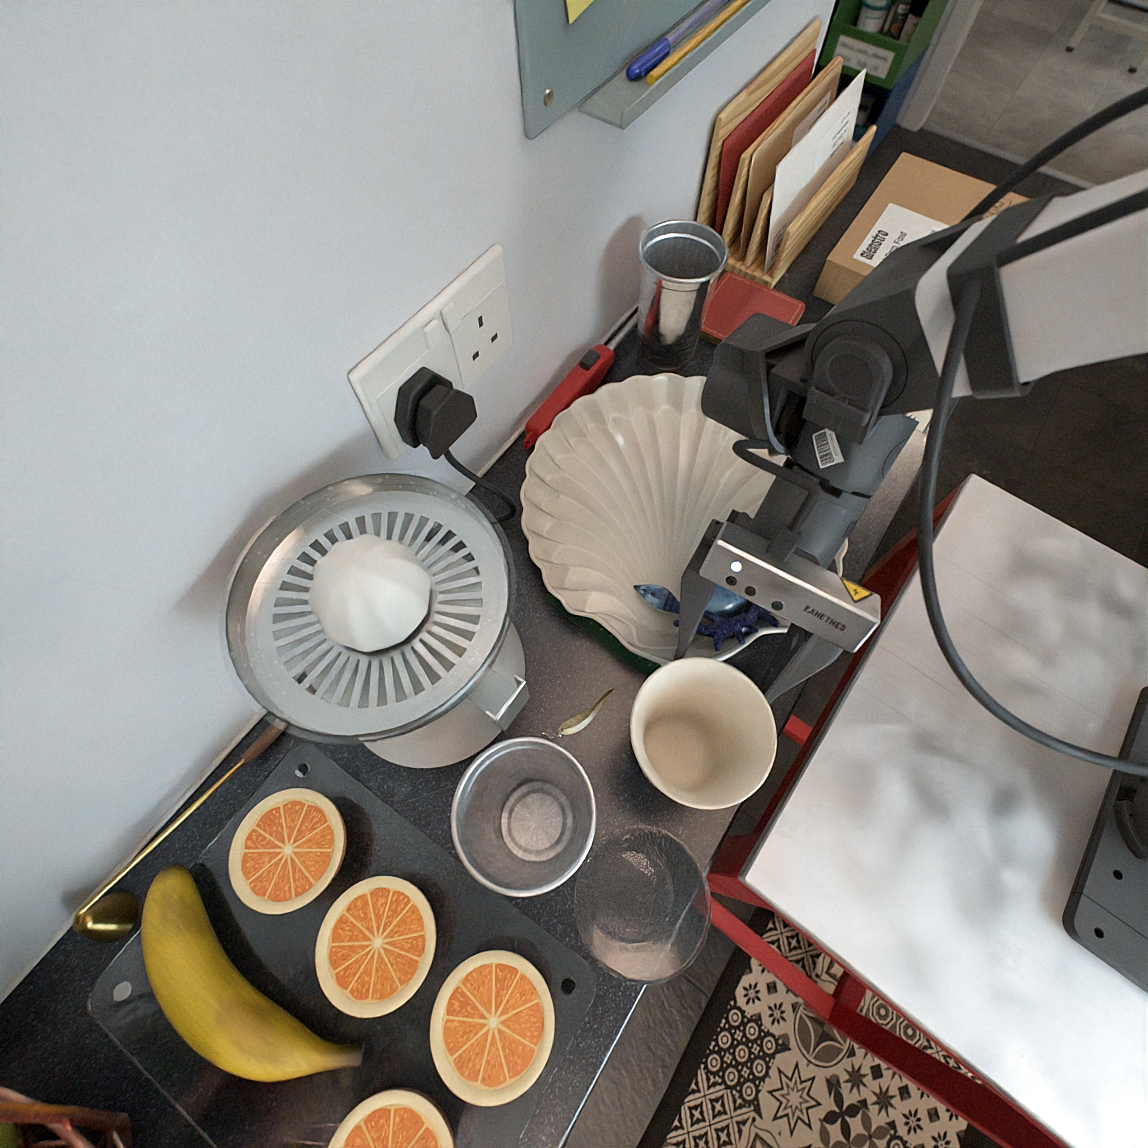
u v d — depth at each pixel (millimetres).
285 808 397
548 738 459
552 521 523
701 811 438
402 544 323
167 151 219
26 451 232
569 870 308
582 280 533
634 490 542
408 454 449
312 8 235
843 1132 1048
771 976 1146
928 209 668
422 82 293
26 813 325
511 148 369
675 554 514
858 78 648
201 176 233
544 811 435
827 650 352
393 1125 328
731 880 421
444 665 354
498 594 340
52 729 311
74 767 337
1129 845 382
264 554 343
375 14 256
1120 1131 331
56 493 250
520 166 385
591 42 368
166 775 409
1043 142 2334
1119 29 2489
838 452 336
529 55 331
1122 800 396
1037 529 496
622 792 443
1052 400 1774
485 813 389
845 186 717
